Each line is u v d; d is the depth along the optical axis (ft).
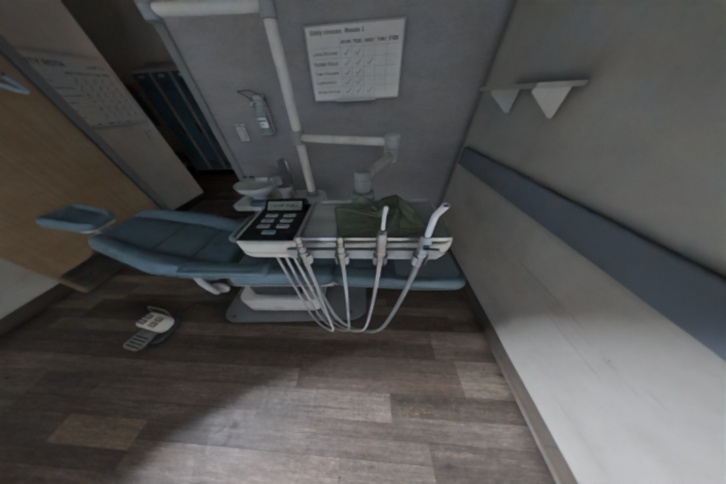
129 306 4.758
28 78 4.350
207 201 9.721
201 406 3.110
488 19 3.274
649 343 1.623
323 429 2.827
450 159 5.107
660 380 1.561
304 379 3.343
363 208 2.054
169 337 4.068
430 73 3.835
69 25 5.433
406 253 1.595
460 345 3.669
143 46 9.618
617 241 1.760
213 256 3.125
